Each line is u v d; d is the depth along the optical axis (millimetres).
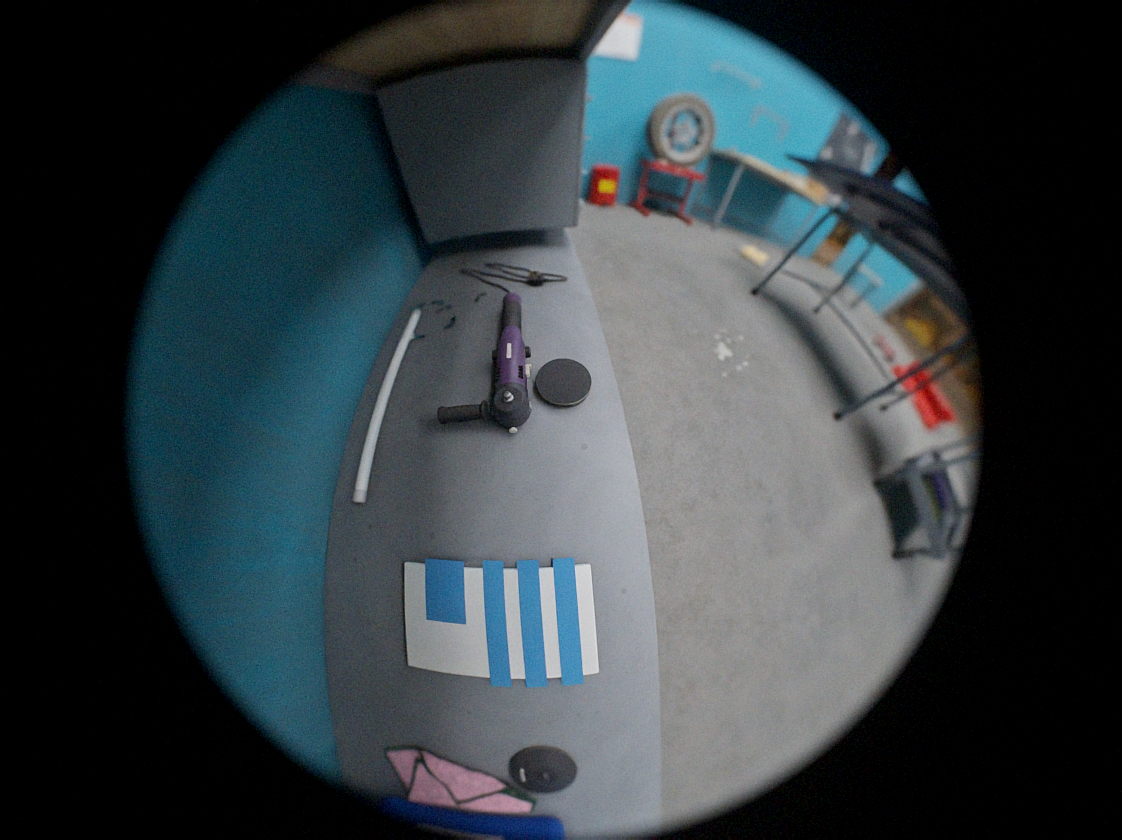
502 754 153
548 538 344
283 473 263
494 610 276
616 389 477
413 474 387
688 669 312
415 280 764
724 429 607
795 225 1595
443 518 353
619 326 800
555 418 445
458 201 574
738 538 457
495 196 581
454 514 357
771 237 1860
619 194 1749
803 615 321
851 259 1710
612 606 290
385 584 288
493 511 363
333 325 396
